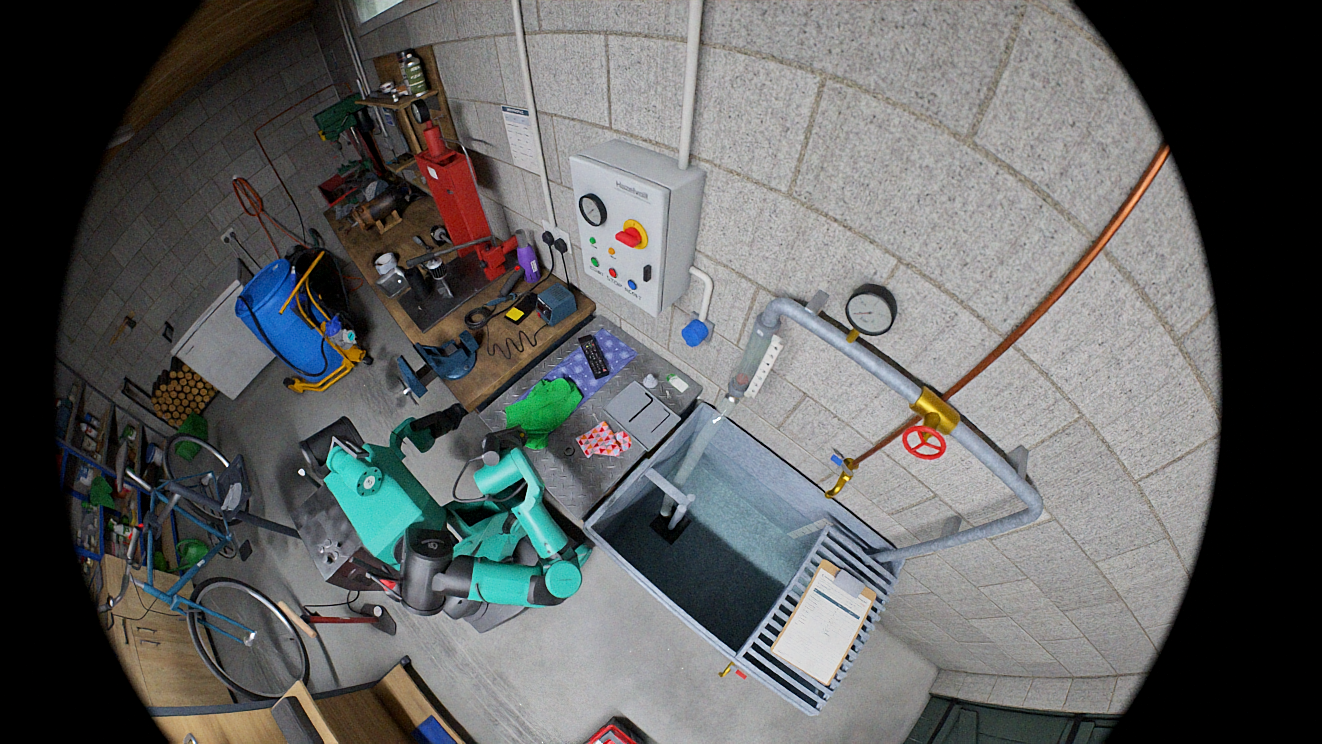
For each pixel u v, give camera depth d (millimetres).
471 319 1304
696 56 440
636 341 1305
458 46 766
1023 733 524
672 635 1506
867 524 1030
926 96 291
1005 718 667
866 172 433
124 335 1132
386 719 1061
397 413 2099
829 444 930
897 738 1102
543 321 1292
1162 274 137
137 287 1132
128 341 1187
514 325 1284
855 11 265
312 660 1268
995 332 422
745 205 637
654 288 793
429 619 1497
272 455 1906
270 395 2167
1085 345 292
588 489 1032
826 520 1141
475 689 1334
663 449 1149
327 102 1821
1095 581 378
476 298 1361
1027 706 600
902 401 659
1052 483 436
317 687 1188
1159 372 182
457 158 1022
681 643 1485
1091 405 315
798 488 1141
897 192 418
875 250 511
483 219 1175
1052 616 533
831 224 539
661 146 666
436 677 1344
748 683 1370
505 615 1400
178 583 618
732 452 1314
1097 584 373
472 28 678
